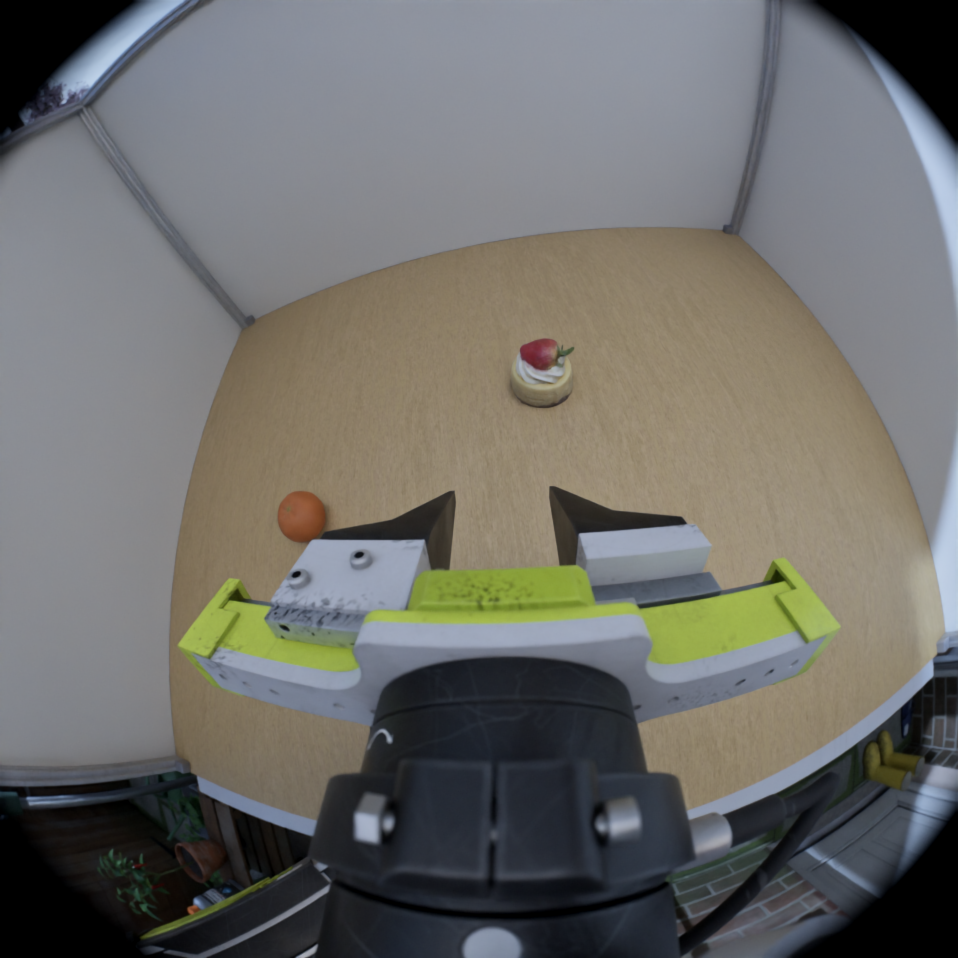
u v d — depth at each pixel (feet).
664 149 1.297
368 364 1.671
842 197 0.713
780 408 1.159
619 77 0.916
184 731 1.012
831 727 0.598
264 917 0.173
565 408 1.349
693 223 1.770
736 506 1.052
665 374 1.333
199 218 1.342
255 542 1.365
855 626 0.726
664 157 1.349
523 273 1.775
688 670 0.194
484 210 1.771
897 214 0.439
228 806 1.789
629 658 0.171
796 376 1.201
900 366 0.782
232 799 0.860
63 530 0.769
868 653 0.656
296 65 0.727
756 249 1.614
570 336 1.507
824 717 0.630
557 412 1.348
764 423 1.150
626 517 0.337
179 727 1.022
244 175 1.218
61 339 0.742
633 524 0.319
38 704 0.385
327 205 1.571
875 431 0.984
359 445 1.463
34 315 0.556
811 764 0.568
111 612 0.936
